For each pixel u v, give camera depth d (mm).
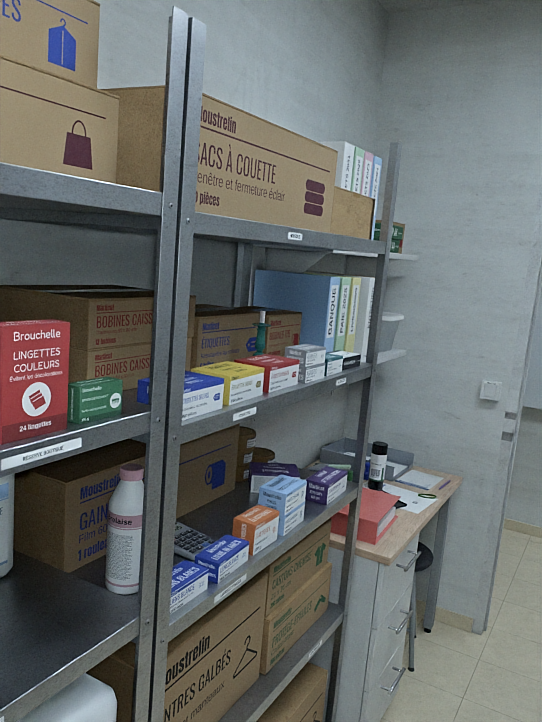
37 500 1333
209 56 1821
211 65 1836
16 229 1356
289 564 1775
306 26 2263
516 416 2834
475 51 2717
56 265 1464
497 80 2688
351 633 2143
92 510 1361
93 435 925
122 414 998
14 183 744
